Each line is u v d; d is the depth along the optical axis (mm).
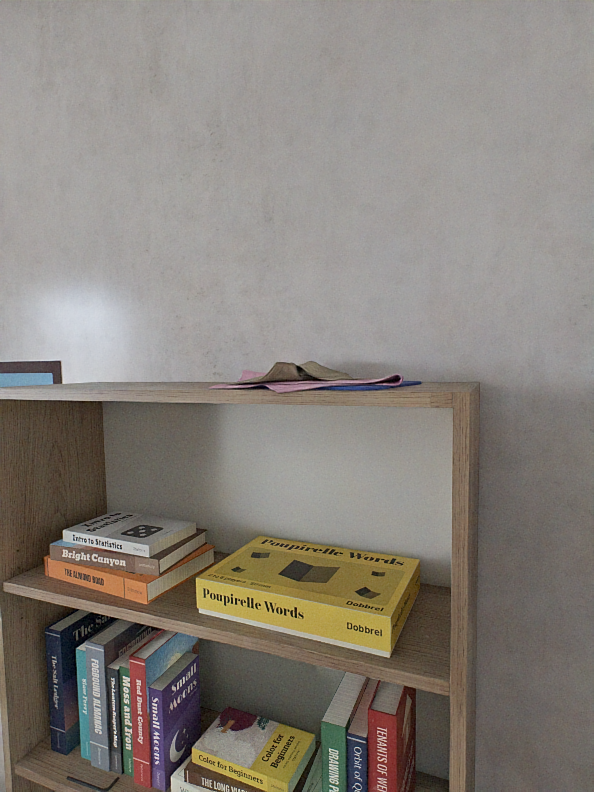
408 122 829
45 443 955
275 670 972
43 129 1138
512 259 784
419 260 839
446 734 851
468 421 547
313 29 879
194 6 966
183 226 1014
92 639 889
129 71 1036
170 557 843
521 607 819
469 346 819
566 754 809
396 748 677
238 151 953
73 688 932
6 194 1199
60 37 1099
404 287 852
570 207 748
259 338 966
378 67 841
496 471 817
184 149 999
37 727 947
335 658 637
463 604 564
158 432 1038
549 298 769
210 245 993
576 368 762
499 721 846
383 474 859
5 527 880
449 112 804
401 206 844
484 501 828
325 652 646
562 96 742
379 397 584
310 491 914
